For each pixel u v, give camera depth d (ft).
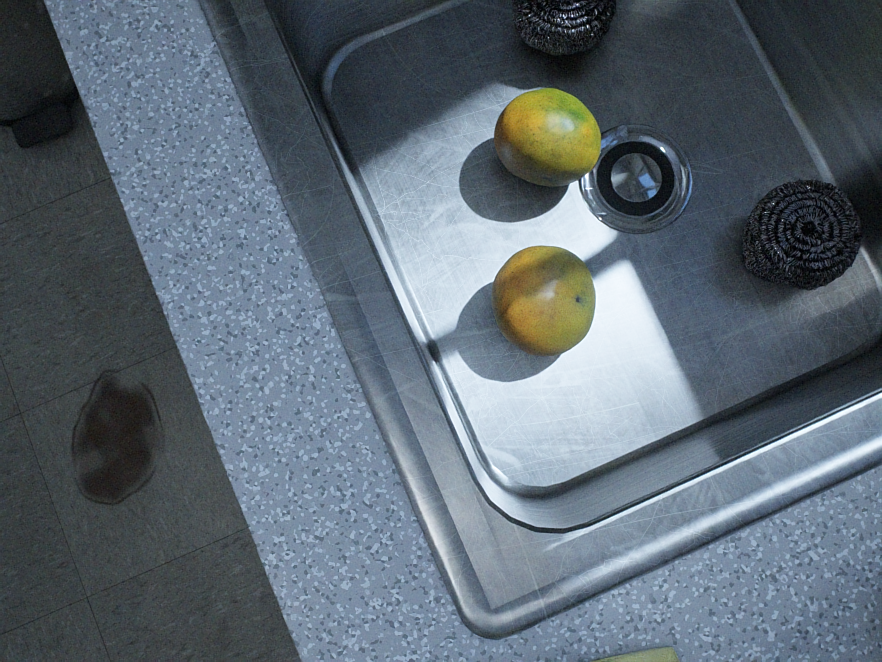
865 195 2.290
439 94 2.442
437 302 2.350
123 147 1.836
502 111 2.256
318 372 1.760
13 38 4.298
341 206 1.806
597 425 2.296
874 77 2.084
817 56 2.250
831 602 1.685
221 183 1.823
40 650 4.541
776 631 1.677
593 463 2.281
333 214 1.803
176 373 4.768
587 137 2.175
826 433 1.729
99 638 4.550
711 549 1.702
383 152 2.416
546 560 1.693
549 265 2.123
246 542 4.625
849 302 2.345
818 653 1.670
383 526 1.712
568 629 1.680
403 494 1.721
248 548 4.621
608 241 2.374
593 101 2.437
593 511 1.794
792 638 1.675
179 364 4.776
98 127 1.843
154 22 1.881
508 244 2.374
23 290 4.845
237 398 1.752
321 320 1.776
